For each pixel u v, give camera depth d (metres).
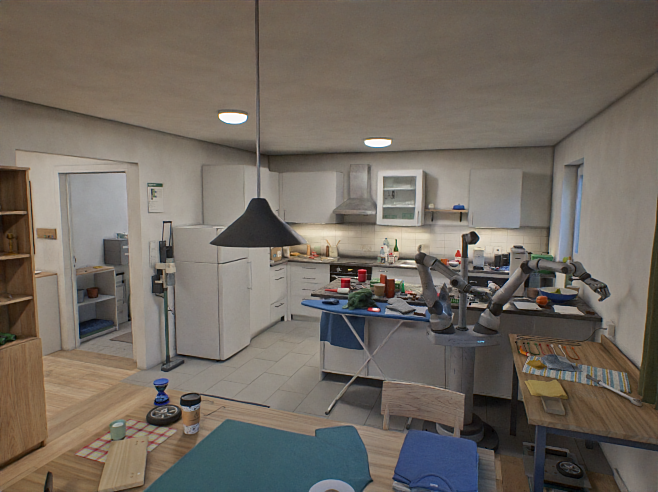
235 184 4.853
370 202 5.776
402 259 5.987
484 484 1.463
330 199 5.904
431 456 1.540
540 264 2.717
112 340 5.139
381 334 3.800
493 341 2.892
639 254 2.405
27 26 1.710
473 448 1.575
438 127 3.998
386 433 1.780
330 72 2.301
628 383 2.253
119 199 5.966
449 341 2.878
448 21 1.640
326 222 5.956
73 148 3.392
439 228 5.776
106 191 5.752
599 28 1.699
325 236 6.346
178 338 4.602
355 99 2.911
